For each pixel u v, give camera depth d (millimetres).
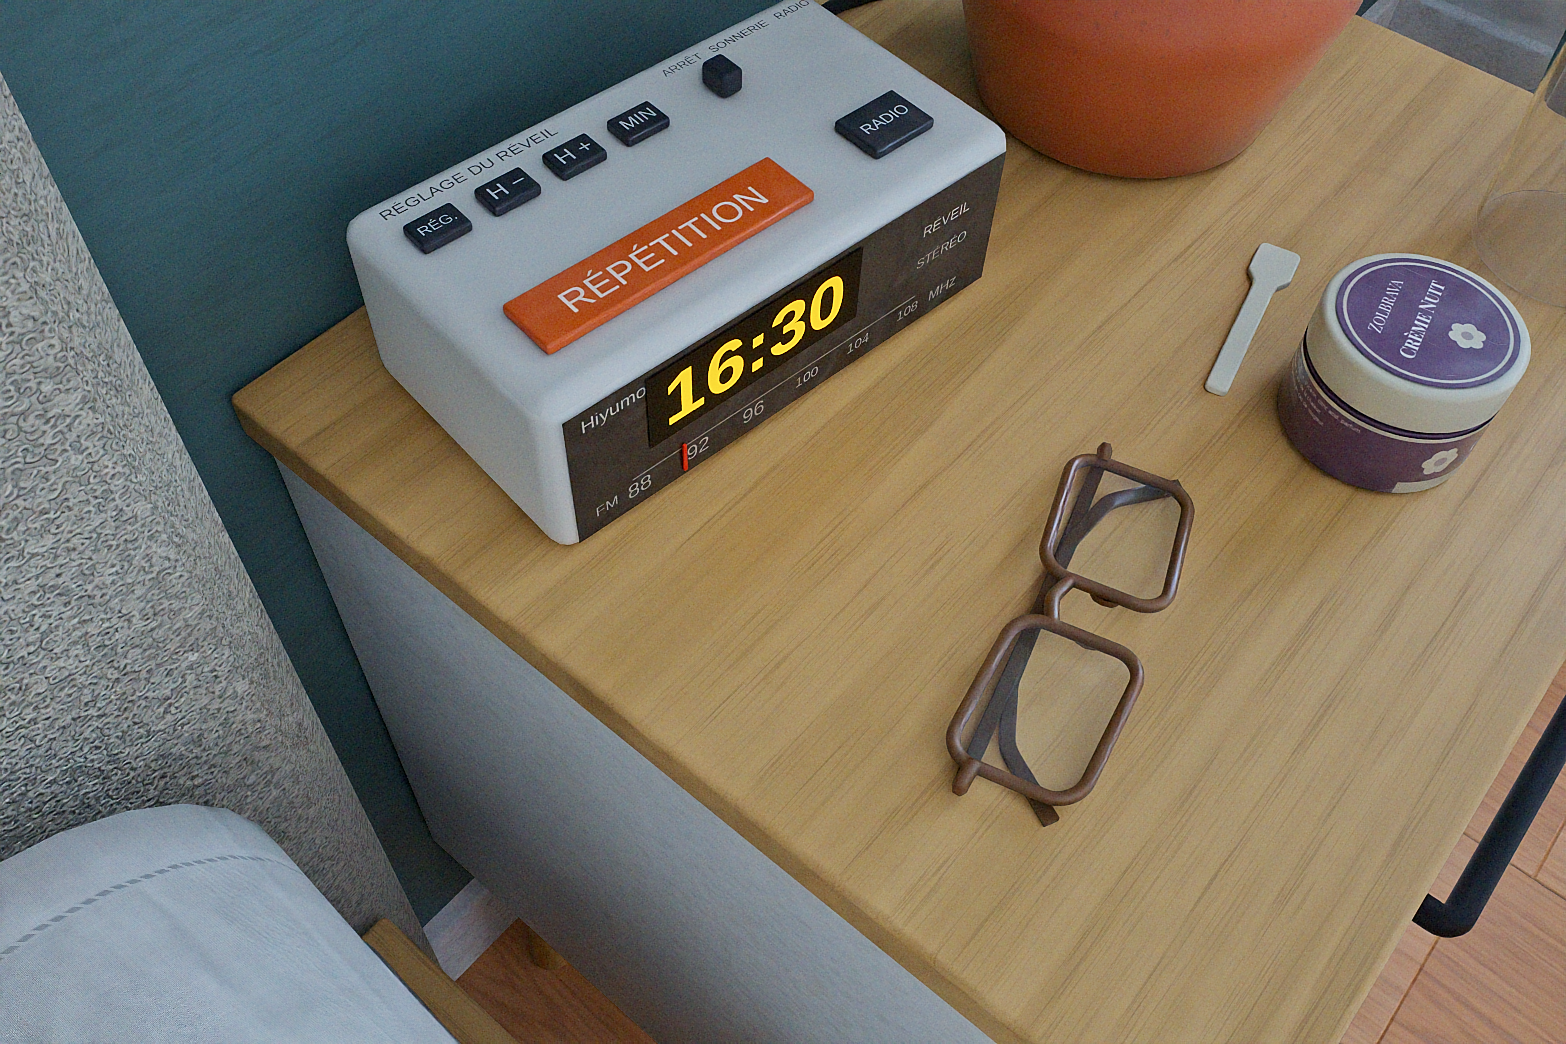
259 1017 337
